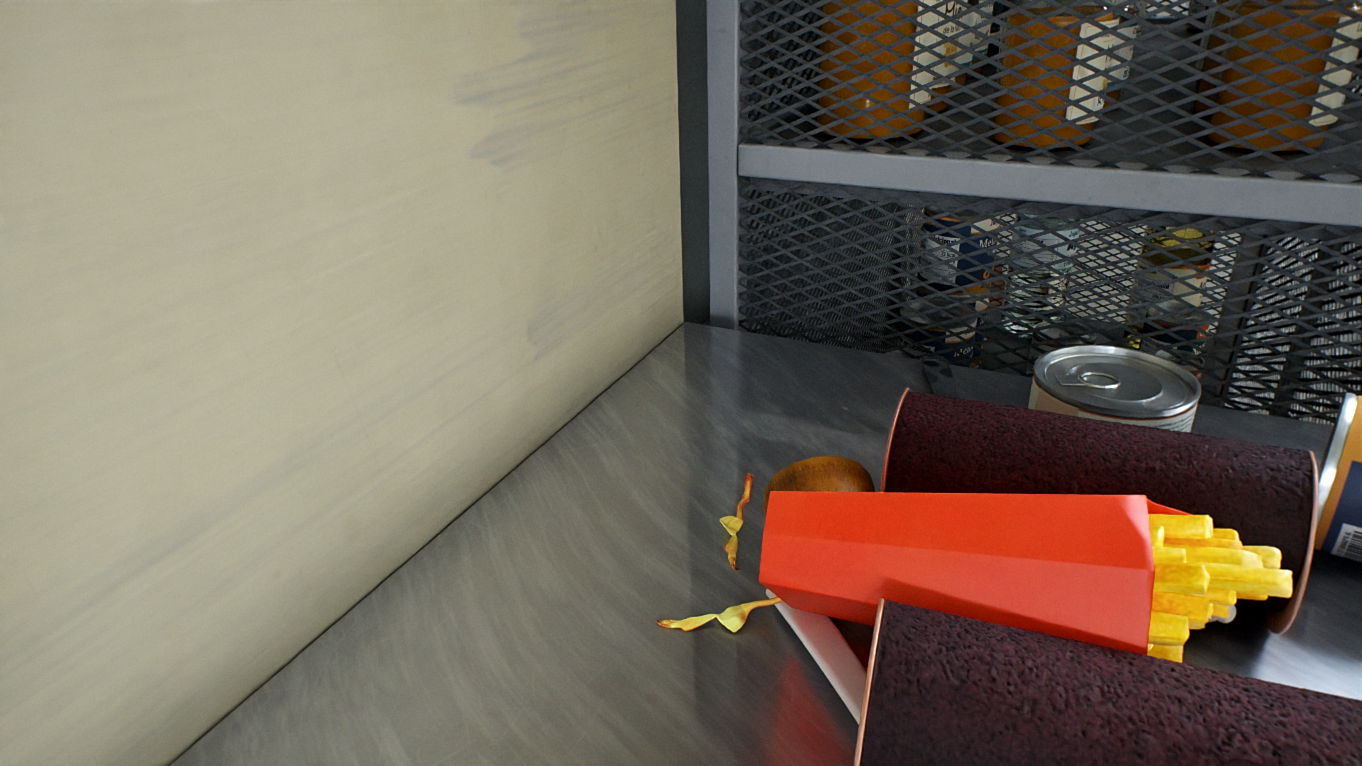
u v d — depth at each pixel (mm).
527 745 360
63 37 281
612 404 607
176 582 349
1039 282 659
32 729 311
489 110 466
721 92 696
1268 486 372
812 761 349
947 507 322
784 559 336
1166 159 651
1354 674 383
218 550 363
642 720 369
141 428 325
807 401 603
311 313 384
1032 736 266
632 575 449
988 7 937
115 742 339
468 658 403
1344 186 556
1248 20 547
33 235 283
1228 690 270
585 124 549
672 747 357
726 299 770
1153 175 595
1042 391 529
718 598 433
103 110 295
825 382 627
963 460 414
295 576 402
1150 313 1247
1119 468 392
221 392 352
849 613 365
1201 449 389
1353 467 412
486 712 375
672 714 371
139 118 306
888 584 320
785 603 417
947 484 416
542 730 366
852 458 539
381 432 435
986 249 665
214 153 332
